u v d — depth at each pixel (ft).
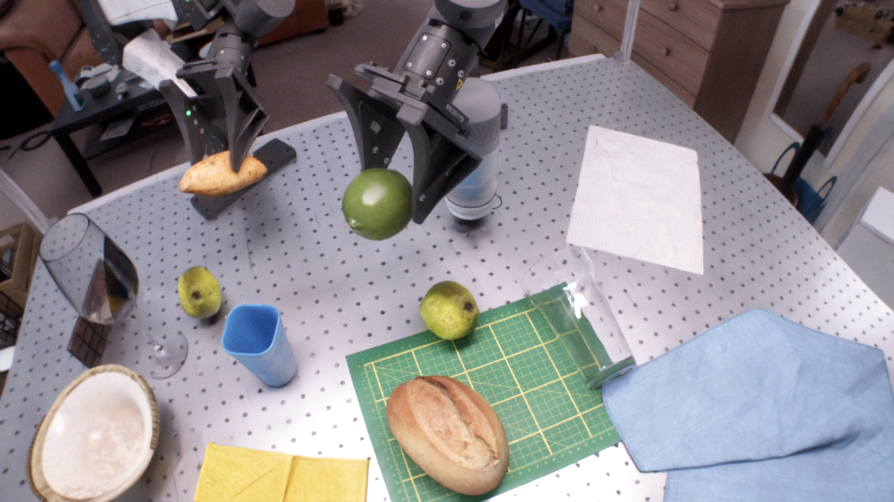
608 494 1.517
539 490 1.546
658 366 1.825
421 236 2.297
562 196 2.448
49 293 2.104
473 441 1.432
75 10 8.404
